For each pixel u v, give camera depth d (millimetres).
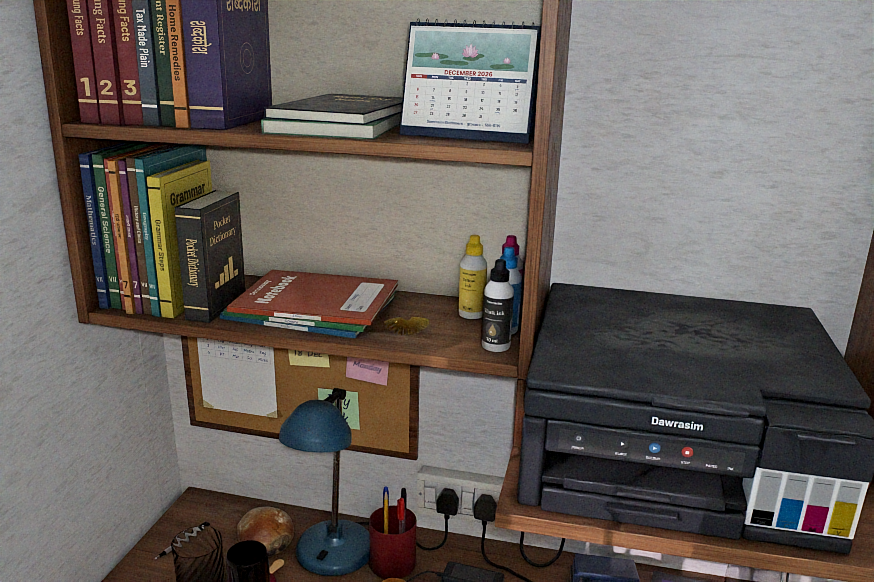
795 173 1044
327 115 941
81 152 1059
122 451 1294
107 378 1233
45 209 1053
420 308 1161
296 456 1409
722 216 1086
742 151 1050
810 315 1033
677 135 1063
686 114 1051
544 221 926
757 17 989
